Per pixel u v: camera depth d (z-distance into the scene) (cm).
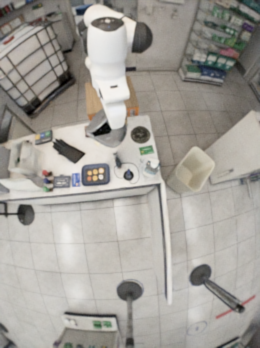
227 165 133.3
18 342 106.5
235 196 167.0
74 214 170.0
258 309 112.6
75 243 162.1
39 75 154.9
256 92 201.9
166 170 178.2
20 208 170.3
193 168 164.4
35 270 153.2
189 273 148.4
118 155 87.2
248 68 190.2
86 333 112.7
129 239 161.9
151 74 215.2
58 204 171.3
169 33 141.8
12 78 124.9
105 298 144.6
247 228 155.7
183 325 127.0
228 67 162.2
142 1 92.8
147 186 91.8
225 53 136.6
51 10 151.4
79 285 149.3
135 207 169.9
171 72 216.4
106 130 55.7
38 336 119.7
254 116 82.6
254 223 156.2
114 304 142.2
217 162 152.0
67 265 155.7
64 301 142.8
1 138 128.9
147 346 118.6
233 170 123.7
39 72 151.1
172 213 166.7
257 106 201.1
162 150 184.0
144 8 103.4
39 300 141.5
